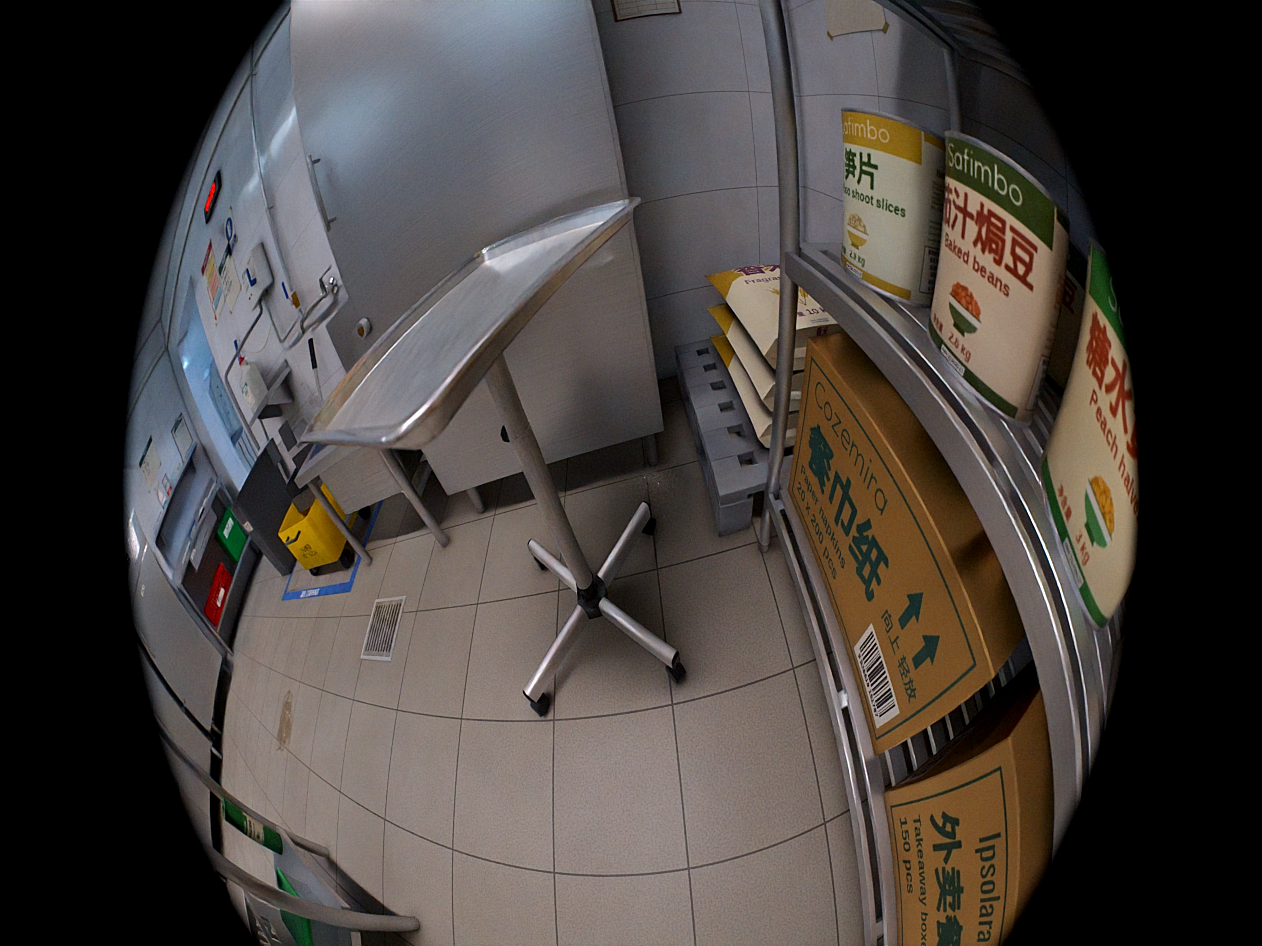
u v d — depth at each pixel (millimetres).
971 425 156
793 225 371
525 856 513
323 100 241
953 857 111
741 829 483
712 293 1182
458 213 551
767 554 826
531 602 905
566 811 570
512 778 625
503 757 658
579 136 501
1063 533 62
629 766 611
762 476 796
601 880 472
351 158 382
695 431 1057
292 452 1318
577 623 740
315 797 535
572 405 882
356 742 687
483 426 889
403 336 415
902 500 292
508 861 505
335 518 980
